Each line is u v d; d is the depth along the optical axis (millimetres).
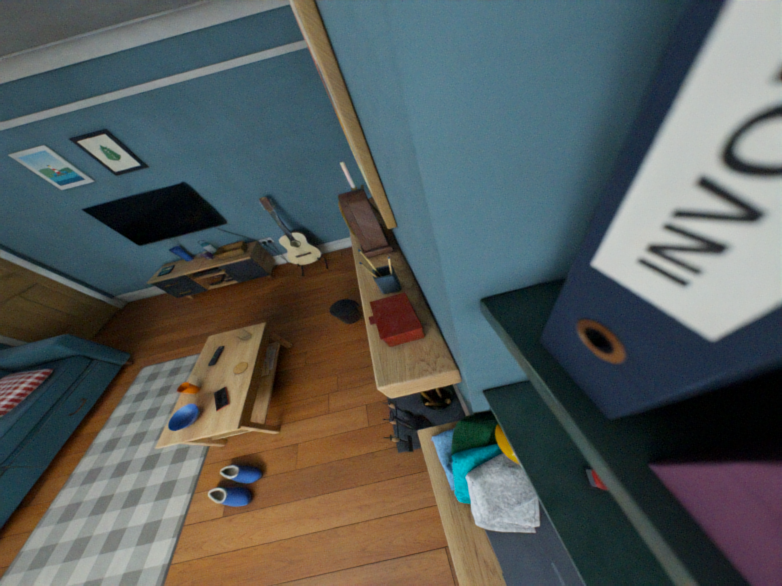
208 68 1786
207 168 2296
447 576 1016
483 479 659
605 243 103
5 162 2007
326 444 1493
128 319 3035
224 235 2859
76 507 1503
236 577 1138
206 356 1745
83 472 1662
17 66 1621
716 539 113
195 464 1554
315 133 2231
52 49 1577
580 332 145
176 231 2630
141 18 1523
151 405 1970
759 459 86
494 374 497
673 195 73
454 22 98
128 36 1607
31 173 2093
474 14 97
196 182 2372
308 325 2311
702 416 151
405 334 599
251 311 2654
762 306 65
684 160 68
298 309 2520
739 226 63
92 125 1926
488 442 739
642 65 121
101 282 3060
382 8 95
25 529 1472
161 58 1720
